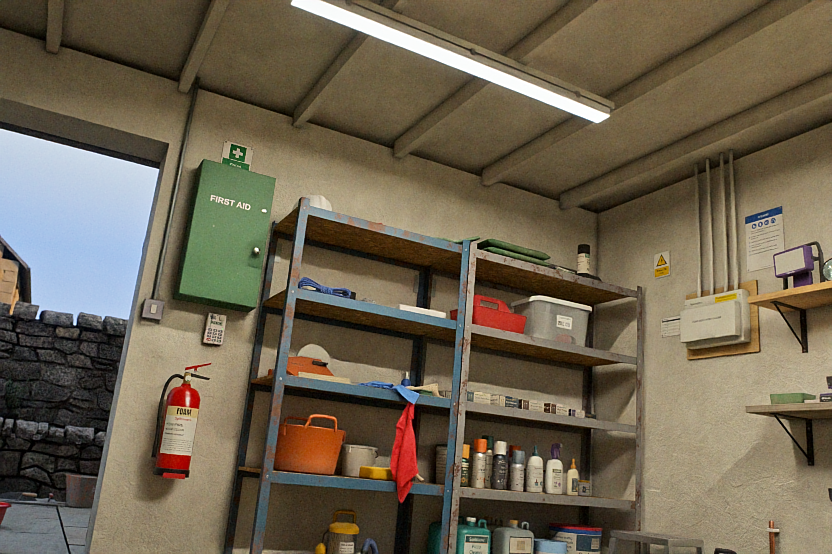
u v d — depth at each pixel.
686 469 3.598
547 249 4.375
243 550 3.170
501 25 2.878
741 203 3.633
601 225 4.587
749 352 3.400
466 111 3.592
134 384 3.091
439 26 2.923
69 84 3.208
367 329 3.673
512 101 3.455
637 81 3.155
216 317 3.285
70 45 3.303
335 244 3.665
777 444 3.179
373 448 3.328
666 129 3.579
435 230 4.007
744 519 3.247
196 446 3.163
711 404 3.546
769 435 3.224
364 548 3.200
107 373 7.591
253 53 3.243
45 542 3.997
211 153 3.468
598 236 4.592
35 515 5.272
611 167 4.066
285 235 3.559
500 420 3.952
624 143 3.768
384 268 3.802
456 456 3.273
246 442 3.267
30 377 7.217
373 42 2.905
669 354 3.858
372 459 3.337
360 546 3.433
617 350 4.223
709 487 3.453
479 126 3.735
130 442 3.036
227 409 3.261
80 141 3.445
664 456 3.742
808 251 3.065
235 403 3.284
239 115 3.578
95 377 7.536
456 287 3.998
